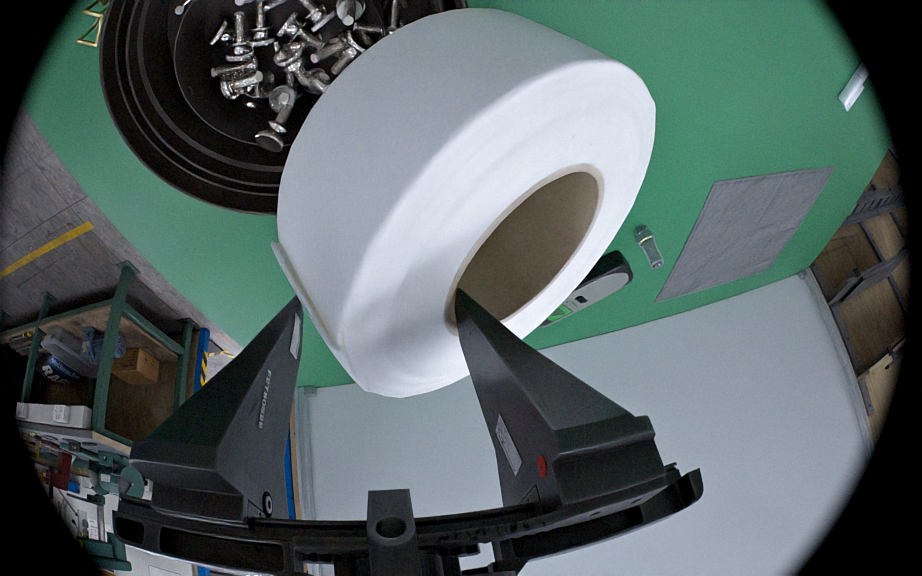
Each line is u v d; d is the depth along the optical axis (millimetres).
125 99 175
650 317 710
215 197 244
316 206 110
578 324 670
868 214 1132
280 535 82
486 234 122
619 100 118
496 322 130
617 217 190
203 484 76
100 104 216
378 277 103
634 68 285
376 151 97
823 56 252
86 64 183
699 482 91
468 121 88
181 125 225
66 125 214
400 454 656
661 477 83
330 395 728
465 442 656
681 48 267
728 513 497
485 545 553
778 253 603
